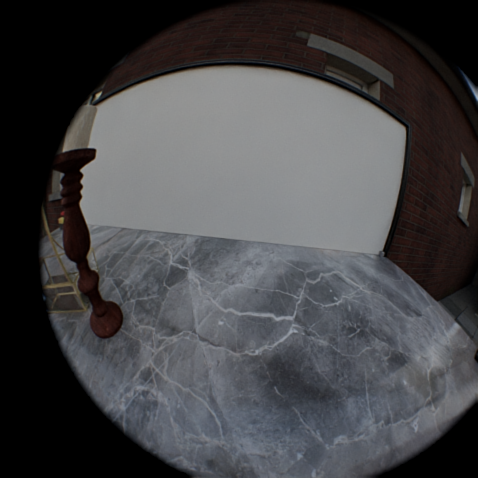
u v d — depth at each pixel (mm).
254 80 304
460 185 1044
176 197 408
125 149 284
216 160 395
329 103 369
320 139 419
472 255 1943
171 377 108
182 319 195
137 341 124
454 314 1516
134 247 313
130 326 137
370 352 196
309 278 377
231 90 308
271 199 469
